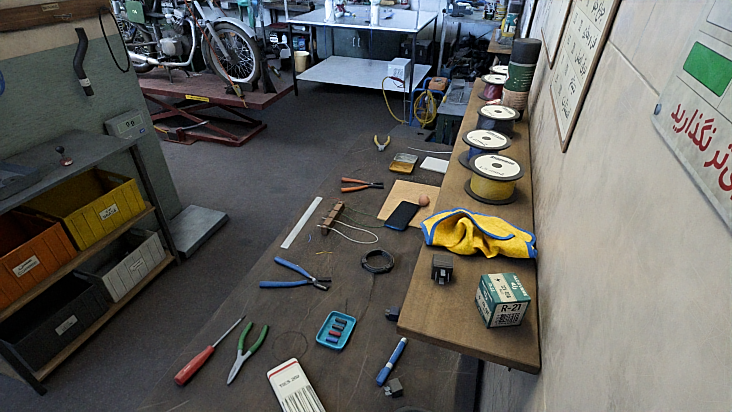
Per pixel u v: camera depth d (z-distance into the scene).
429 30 5.784
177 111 3.774
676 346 0.194
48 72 1.801
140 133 2.255
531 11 1.562
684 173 0.219
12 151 1.725
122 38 2.041
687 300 0.193
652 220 0.245
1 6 1.586
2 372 1.674
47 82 1.806
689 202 0.208
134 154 1.885
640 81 0.312
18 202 1.435
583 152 0.434
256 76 3.455
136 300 2.125
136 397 1.676
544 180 0.629
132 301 2.119
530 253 0.528
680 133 0.226
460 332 0.456
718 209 0.179
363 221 1.346
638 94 0.310
